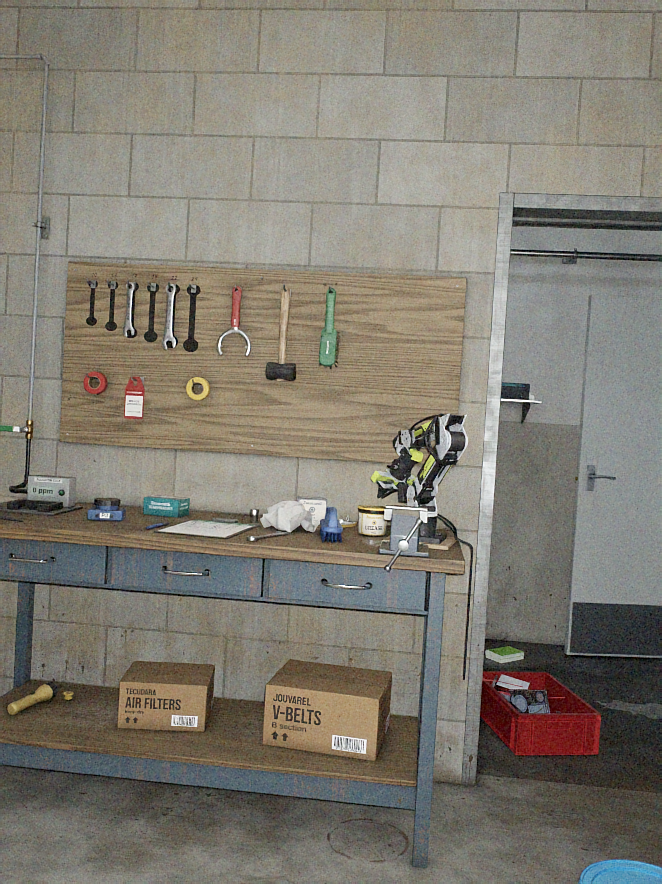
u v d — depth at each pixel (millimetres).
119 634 2995
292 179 2886
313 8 2863
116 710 2727
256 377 2901
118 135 2949
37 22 2971
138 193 2946
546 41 2782
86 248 2972
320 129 2871
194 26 2909
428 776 2318
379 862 2342
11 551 2433
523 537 4800
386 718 2623
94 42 2950
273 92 2885
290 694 2496
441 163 2829
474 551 2850
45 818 2477
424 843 2324
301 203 2884
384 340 2849
